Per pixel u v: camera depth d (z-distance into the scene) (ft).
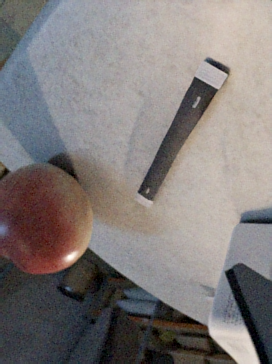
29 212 0.460
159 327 5.697
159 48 0.415
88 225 0.576
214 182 0.544
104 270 8.569
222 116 0.459
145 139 0.519
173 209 0.620
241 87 0.425
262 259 0.479
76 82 0.481
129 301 7.086
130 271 0.921
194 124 0.454
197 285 0.851
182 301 0.996
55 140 0.589
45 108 0.539
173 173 0.553
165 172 0.527
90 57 0.446
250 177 0.519
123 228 0.728
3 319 6.649
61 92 0.503
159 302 6.379
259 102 0.433
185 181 0.559
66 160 0.619
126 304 7.009
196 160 0.522
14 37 3.854
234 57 0.402
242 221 0.595
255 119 0.450
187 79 0.435
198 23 0.384
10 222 0.443
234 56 0.401
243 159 0.499
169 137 0.477
